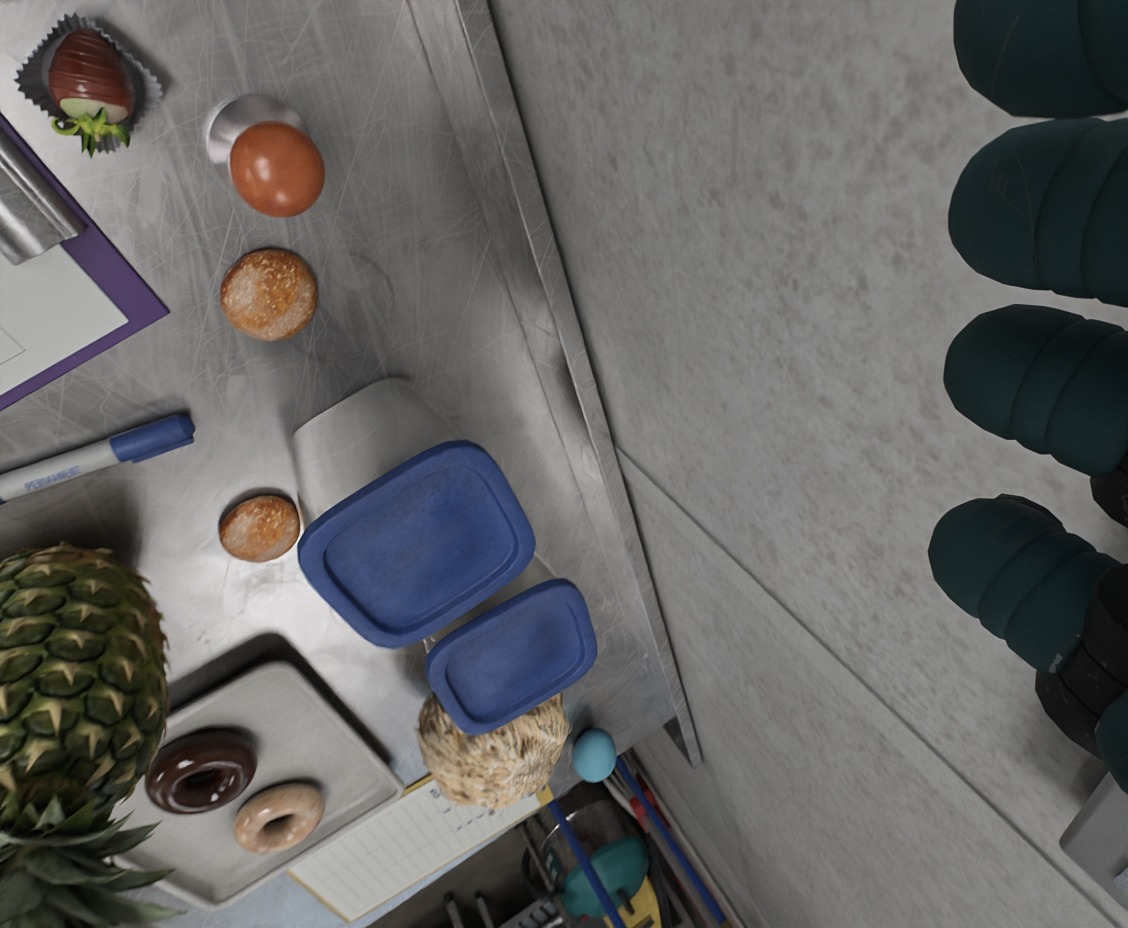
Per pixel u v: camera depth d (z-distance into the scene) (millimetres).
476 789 644
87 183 369
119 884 327
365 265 464
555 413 597
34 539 455
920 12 156
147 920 317
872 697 364
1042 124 53
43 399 414
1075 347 62
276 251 425
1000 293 175
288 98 392
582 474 626
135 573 464
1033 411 64
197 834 677
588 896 2335
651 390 426
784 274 250
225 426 476
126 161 372
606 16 264
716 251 282
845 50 178
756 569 423
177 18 350
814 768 528
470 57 353
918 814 394
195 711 566
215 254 417
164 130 372
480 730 578
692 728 900
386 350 504
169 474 475
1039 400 63
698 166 262
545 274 440
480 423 579
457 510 446
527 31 327
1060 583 66
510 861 3066
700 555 508
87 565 430
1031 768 271
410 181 448
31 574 408
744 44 209
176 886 675
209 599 544
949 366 72
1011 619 69
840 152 198
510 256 474
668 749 1278
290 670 592
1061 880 289
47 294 383
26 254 364
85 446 434
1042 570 67
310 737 680
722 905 1935
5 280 370
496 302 525
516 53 350
